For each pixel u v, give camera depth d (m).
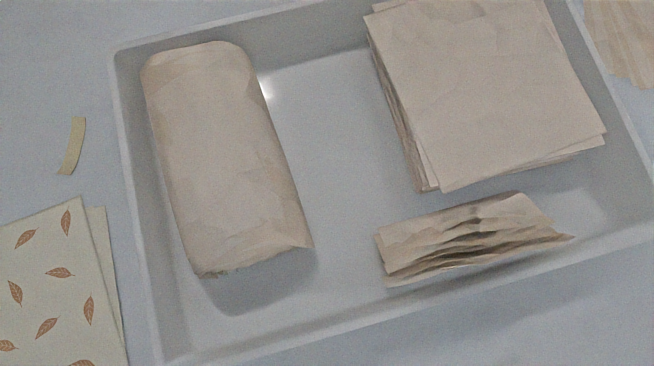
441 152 0.496
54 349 0.494
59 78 0.588
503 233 0.460
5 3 0.618
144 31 0.608
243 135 0.466
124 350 0.495
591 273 0.528
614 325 0.513
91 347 0.495
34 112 0.575
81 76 0.589
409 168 0.553
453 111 0.510
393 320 0.512
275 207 0.456
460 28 0.538
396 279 0.472
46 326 0.500
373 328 0.510
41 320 0.502
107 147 0.564
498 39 0.535
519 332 0.510
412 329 0.510
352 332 0.508
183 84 0.470
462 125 0.505
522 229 0.477
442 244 0.448
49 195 0.547
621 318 0.515
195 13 0.616
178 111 0.464
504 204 0.510
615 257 0.533
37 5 0.618
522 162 0.493
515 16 0.544
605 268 0.530
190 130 0.457
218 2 0.621
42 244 0.525
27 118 0.573
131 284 0.520
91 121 0.573
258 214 0.444
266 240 0.446
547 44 0.534
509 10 0.546
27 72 0.590
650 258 0.533
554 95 0.516
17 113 0.575
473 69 0.524
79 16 0.614
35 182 0.551
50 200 0.545
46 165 0.557
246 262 0.456
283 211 0.462
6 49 0.599
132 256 0.528
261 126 0.487
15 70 0.591
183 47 0.502
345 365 0.499
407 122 0.522
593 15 0.621
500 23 0.541
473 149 0.498
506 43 0.534
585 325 0.512
